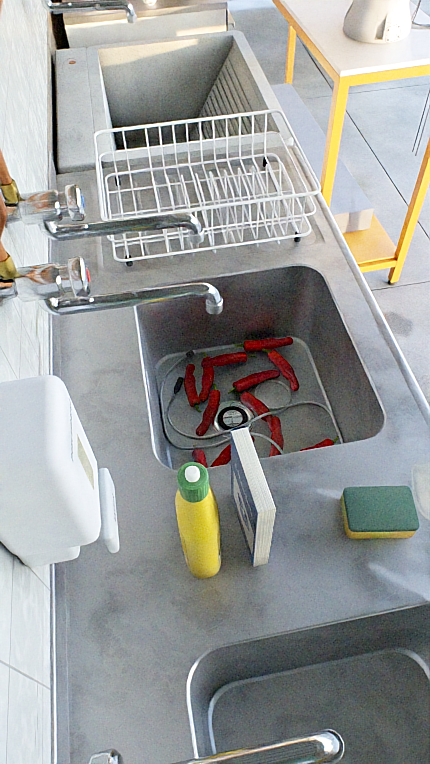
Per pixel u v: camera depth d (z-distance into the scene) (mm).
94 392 924
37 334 827
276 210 1216
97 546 766
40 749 542
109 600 722
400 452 842
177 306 1127
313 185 1254
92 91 1588
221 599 719
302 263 1102
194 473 570
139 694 657
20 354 716
